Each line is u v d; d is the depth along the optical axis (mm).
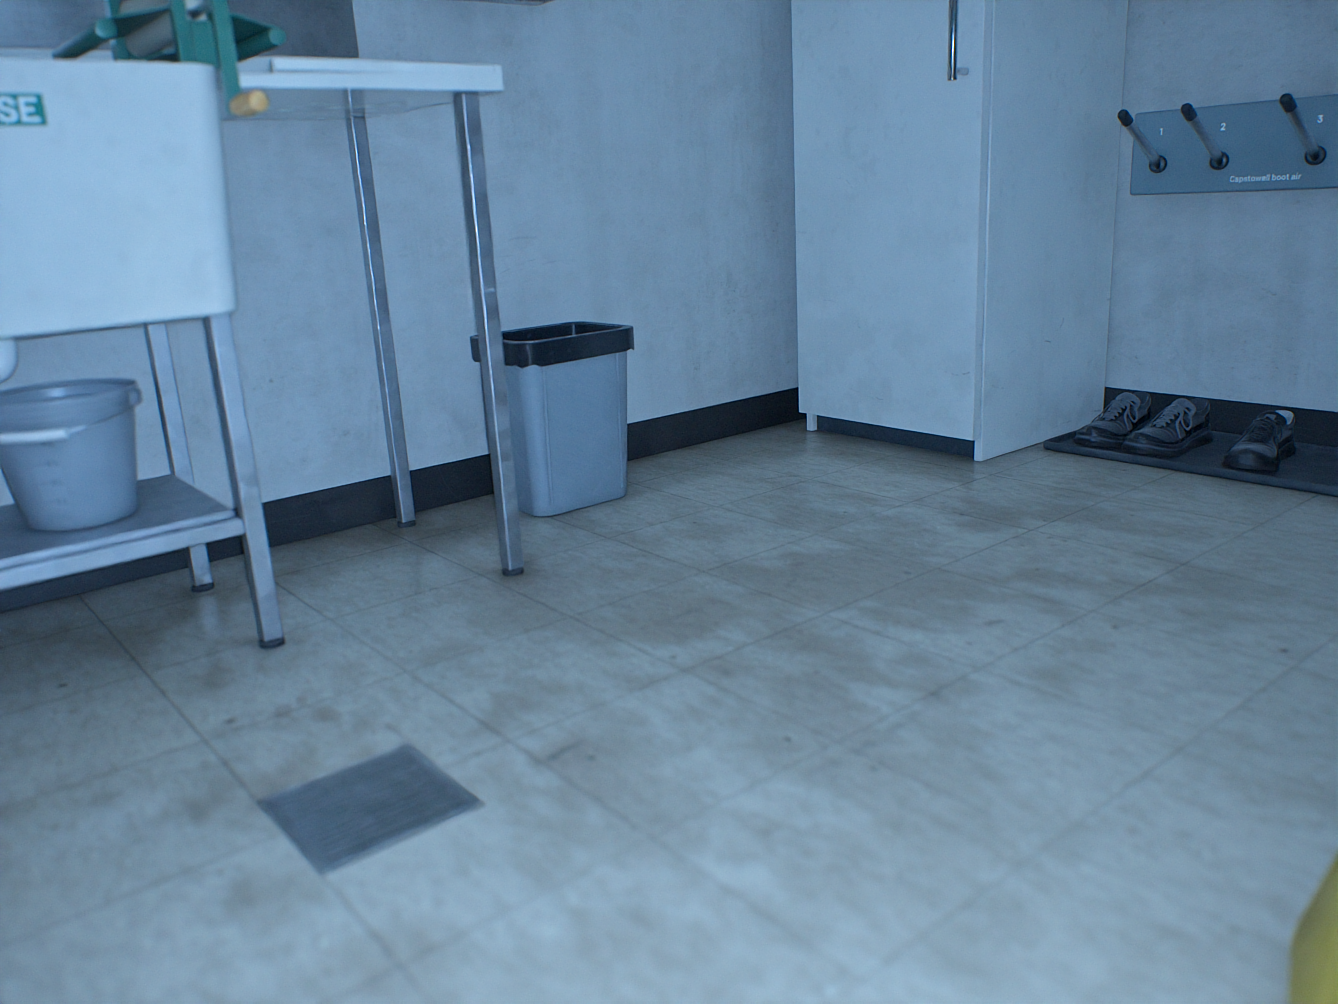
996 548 2055
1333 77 2417
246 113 1468
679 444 2991
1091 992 933
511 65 2463
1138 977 948
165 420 1964
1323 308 2533
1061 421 2886
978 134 2454
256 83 1558
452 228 2444
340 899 1116
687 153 2828
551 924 1059
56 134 1417
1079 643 1623
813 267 2933
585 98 2602
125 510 1705
